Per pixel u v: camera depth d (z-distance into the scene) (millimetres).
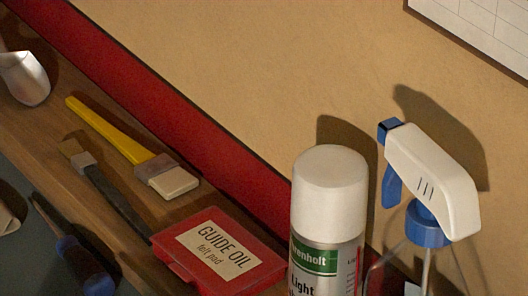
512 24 831
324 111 1058
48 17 1428
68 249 1471
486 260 956
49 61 1419
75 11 1368
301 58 1058
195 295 1135
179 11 1191
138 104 1325
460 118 923
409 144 869
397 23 943
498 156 904
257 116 1146
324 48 1027
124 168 1273
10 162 1633
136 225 1194
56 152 1292
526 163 884
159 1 1215
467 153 930
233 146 1199
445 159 859
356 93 1014
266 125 1139
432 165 854
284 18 1058
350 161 970
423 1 893
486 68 882
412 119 968
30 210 1561
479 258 962
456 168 853
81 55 1394
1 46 1407
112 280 1430
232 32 1130
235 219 1215
